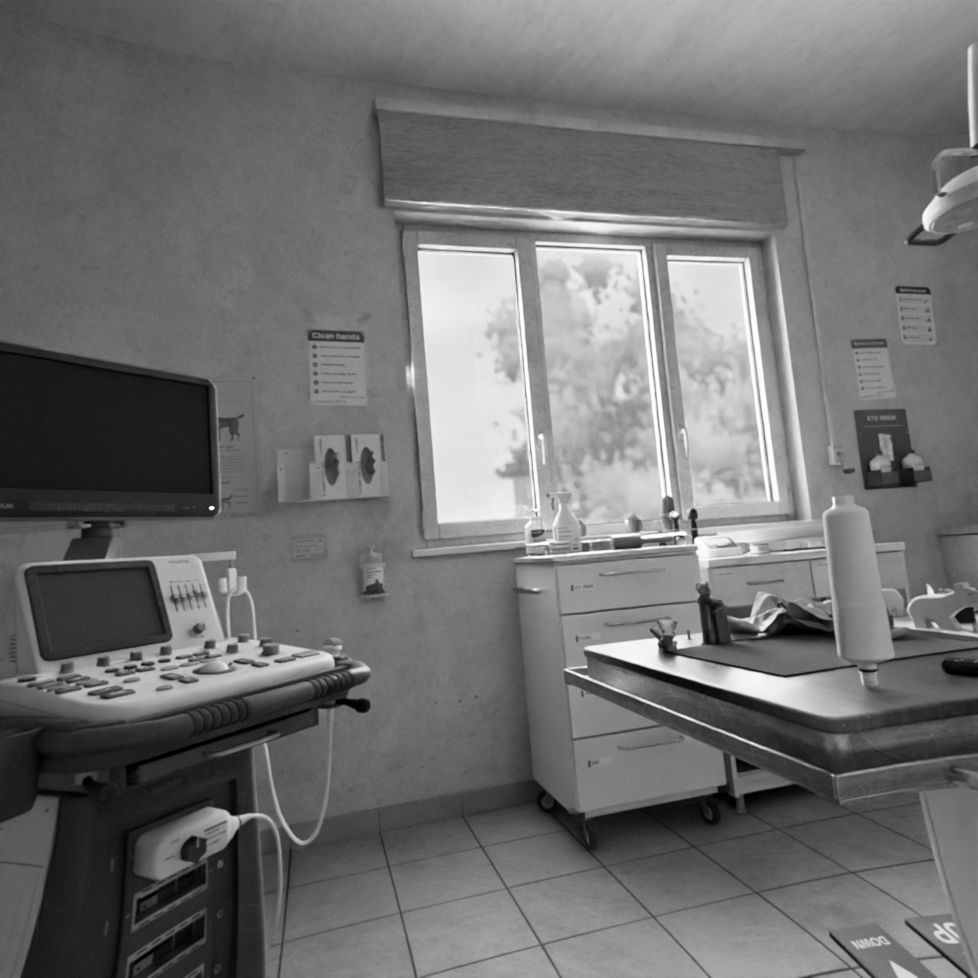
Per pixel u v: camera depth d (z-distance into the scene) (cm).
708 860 201.0
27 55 247.7
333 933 179.0
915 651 90.5
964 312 350.0
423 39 261.4
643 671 96.8
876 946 135.7
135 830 112.3
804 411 316.4
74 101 249.2
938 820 109.1
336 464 245.5
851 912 172.1
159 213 251.4
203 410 170.1
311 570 248.7
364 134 276.6
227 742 110.2
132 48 257.0
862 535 72.6
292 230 263.6
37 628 114.6
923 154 355.9
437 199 275.7
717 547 249.7
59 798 106.2
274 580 244.9
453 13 250.7
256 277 257.6
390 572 256.1
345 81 277.4
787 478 320.4
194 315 249.8
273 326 256.8
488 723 258.6
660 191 304.8
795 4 264.0
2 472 134.4
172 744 97.7
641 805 217.5
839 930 138.7
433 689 254.7
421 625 256.6
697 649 105.6
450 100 288.9
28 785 91.6
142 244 248.3
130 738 89.1
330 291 264.4
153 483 157.5
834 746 62.8
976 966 108.5
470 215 284.4
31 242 239.0
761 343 323.9
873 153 347.7
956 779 60.3
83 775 92.7
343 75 276.7
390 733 248.6
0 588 223.0
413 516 261.3
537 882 195.8
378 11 247.4
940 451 334.4
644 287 316.9
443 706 254.9
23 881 106.5
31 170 242.4
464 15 251.9
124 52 256.1
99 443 149.2
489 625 263.6
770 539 261.3
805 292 325.5
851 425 322.4
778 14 267.2
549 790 235.8
